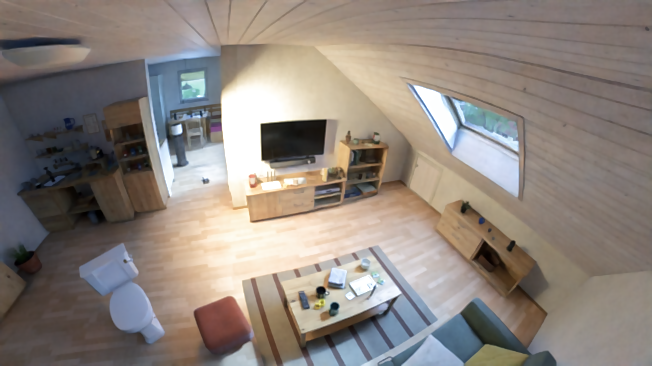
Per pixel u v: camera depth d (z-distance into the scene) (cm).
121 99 228.8
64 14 28.4
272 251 276.2
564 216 120.8
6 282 109.5
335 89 305.0
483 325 140.0
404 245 303.2
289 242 293.2
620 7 13.0
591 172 69.0
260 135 289.3
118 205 249.8
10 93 137.5
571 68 42.8
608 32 18.5
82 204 239.4
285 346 171.9
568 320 117.2
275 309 206.0
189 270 228.1
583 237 111.9
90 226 243.6
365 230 326.3
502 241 237.9
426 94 196.6
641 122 34.9
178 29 80.1
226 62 226.9
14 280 118.3
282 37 161.5
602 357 54.9
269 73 257.0
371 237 314.3
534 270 204.7
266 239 293.0
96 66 172.5
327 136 341.1
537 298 196.5
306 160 337.1
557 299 170.9
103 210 239.7
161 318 167.0
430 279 250.6
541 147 95.3
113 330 137.8
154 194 288.9
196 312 156.3
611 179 59.3
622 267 85.3
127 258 146.5
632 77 27.3
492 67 82.2
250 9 62.4
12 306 111.1
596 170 65.1
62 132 182.4
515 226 234.1
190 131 513.1
